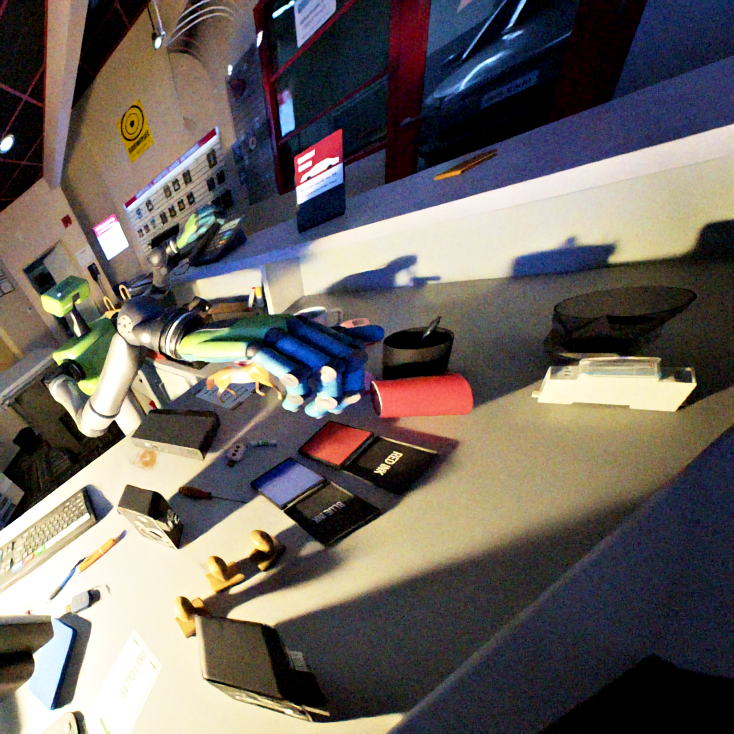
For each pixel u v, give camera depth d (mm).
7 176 2730
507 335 469
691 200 384
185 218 4101
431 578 308
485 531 313
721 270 378
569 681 116
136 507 463
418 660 272
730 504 126
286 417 591
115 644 433
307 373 179
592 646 119
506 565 287
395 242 671
